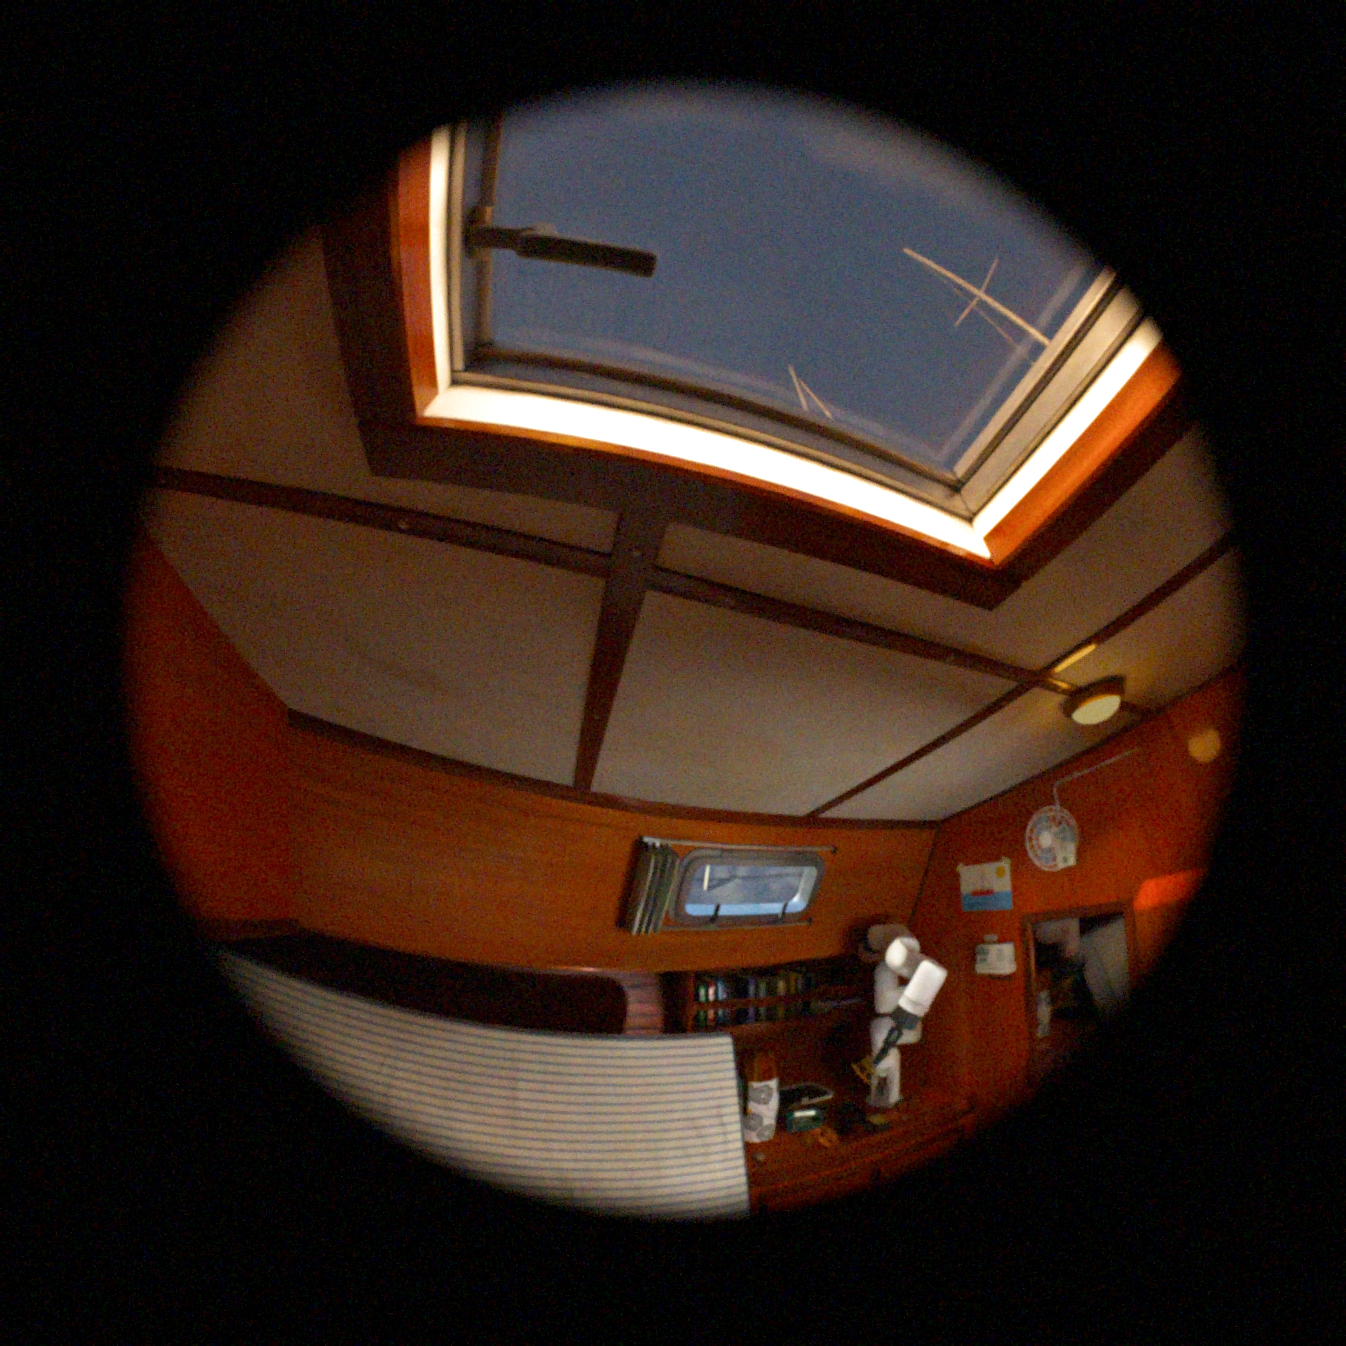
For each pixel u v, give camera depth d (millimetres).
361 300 167
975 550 355
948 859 1277
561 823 931
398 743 772
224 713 482
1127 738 764
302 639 486
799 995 1299
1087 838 809
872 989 1412
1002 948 914
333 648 504
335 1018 592
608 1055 733
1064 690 589
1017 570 339
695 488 297
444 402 269
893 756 806
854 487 340
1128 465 223
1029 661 517
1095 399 231
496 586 412
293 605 426
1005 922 973
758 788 942
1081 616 421
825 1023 1248
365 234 136
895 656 511
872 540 328
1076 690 590
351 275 153
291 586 398
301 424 241
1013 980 866
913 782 965
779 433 332
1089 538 316
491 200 191
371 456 262
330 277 150
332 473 285
